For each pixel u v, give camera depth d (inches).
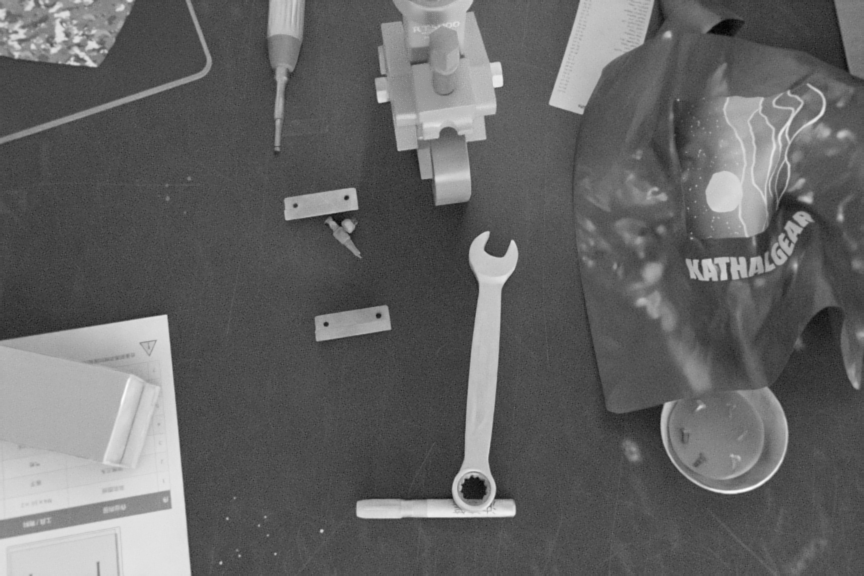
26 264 38.00
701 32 38.50
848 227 38.29
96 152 39.11
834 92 36.11
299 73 39.98
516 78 39.96
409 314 37.58
